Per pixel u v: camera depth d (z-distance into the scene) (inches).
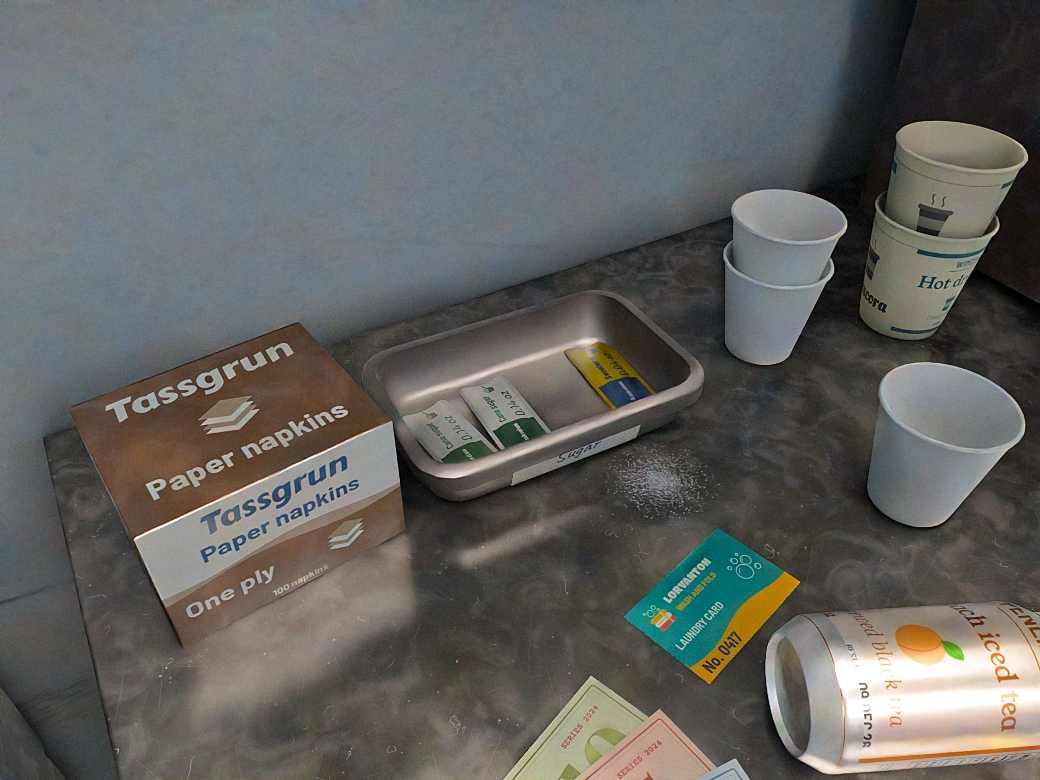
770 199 22.32
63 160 17.62
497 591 17.14
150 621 16.51
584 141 24.84
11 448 20.66
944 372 18.46
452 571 17.54
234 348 18.07
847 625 13.61
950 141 22.80
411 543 18.12
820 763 13.21
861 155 32.57
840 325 24.72
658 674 15.68
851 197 31.34
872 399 22.05
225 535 15.12
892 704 12.75
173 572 14.81
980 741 12.93
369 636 16.28
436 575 17.45
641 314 22.32
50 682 25.67
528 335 22.71
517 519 18.68
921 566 17.71
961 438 18.76
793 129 29.55
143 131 18.15
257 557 15.94
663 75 25.01
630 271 27.04
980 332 24.50
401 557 17.82
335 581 17.31
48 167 17.54
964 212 21.08
